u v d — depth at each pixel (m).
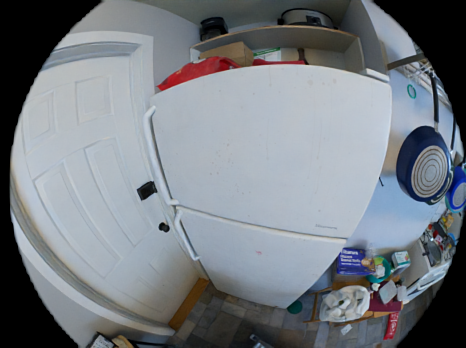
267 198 0.380
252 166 0.351
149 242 0.736
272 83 0.236
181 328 0.769
